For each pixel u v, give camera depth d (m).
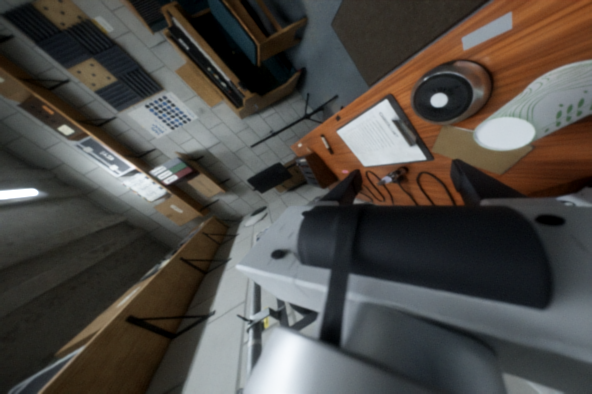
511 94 0.246
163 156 2.242
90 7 1.766
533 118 0.175
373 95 0.425
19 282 1.241
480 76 0.244
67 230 1.672
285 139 2.524
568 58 0.191
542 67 0.209
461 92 0.269
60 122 1.734
